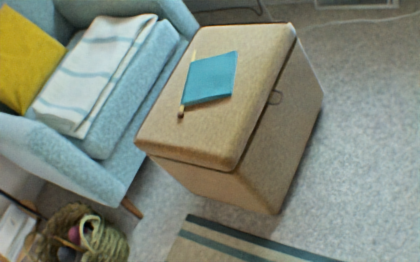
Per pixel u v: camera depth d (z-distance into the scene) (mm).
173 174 1308
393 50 1413
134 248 1502
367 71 1422
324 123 1394
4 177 1882
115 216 1650
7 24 1558
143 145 1174
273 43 1135
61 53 1701
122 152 1426
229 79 1106
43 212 1919
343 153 1290
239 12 2028
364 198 1167
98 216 1434
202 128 1078
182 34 1587
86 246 1290
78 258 1467
